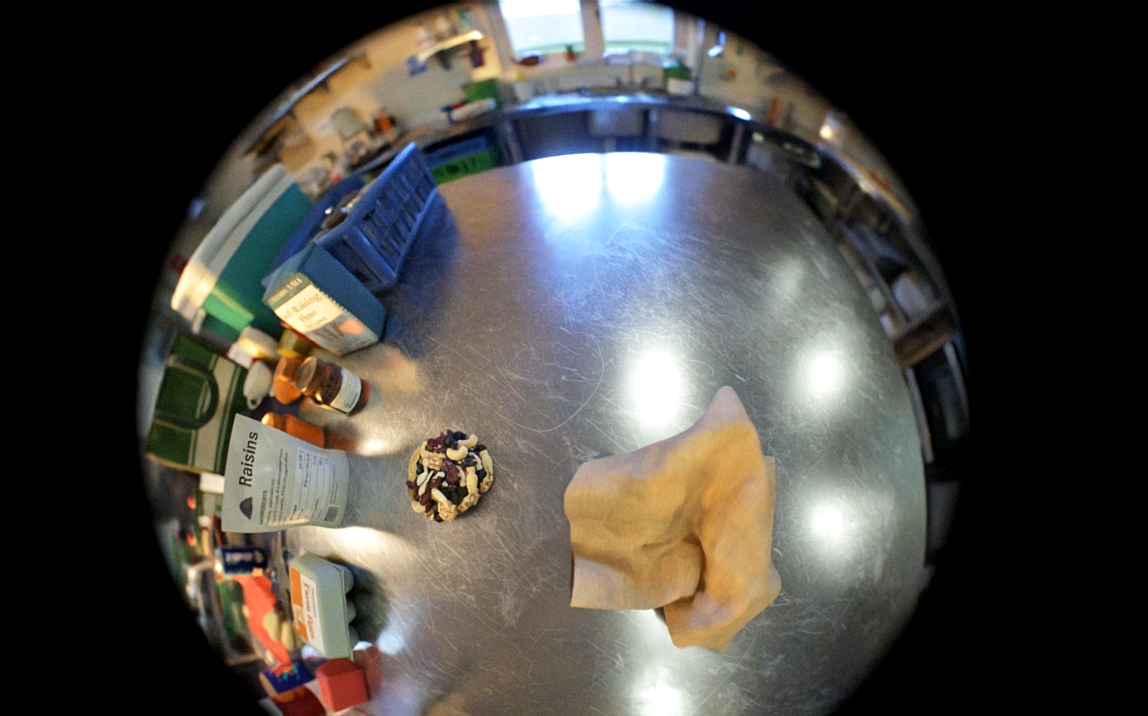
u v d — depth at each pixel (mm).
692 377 301
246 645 925
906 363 812
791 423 262
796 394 271
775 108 685
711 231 374
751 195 406
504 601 254
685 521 244
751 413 276
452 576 269
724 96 822
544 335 347
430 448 292
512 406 323
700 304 330
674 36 511
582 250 389
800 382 275
